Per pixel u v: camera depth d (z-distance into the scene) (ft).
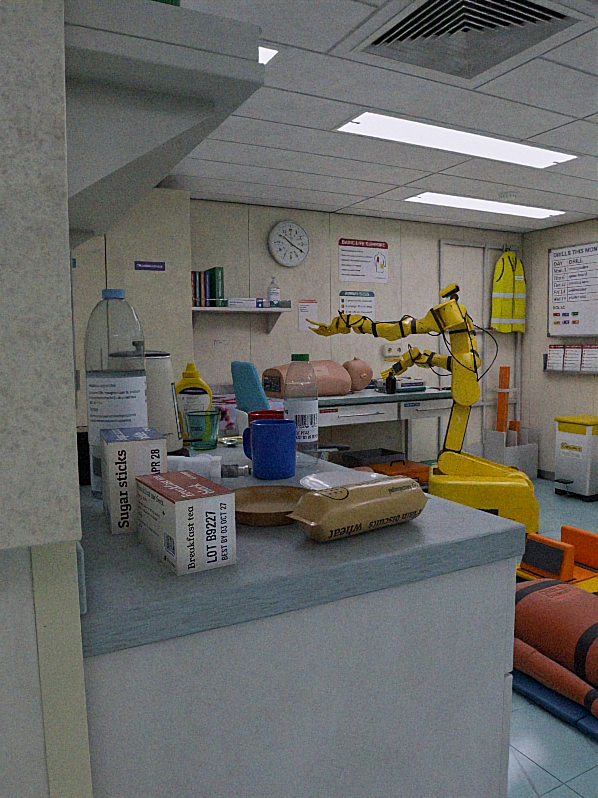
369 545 2.269
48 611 1.423
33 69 0.957
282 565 2.075
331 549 2.231
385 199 12.474
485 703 2.506
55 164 0.982
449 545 2.302
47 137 0.974
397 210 13.525
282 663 2.038
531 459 16.070
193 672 1.891
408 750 2.328
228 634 1.938
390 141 8.800
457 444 11.352
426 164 10.019
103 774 1.778
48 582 1.419
